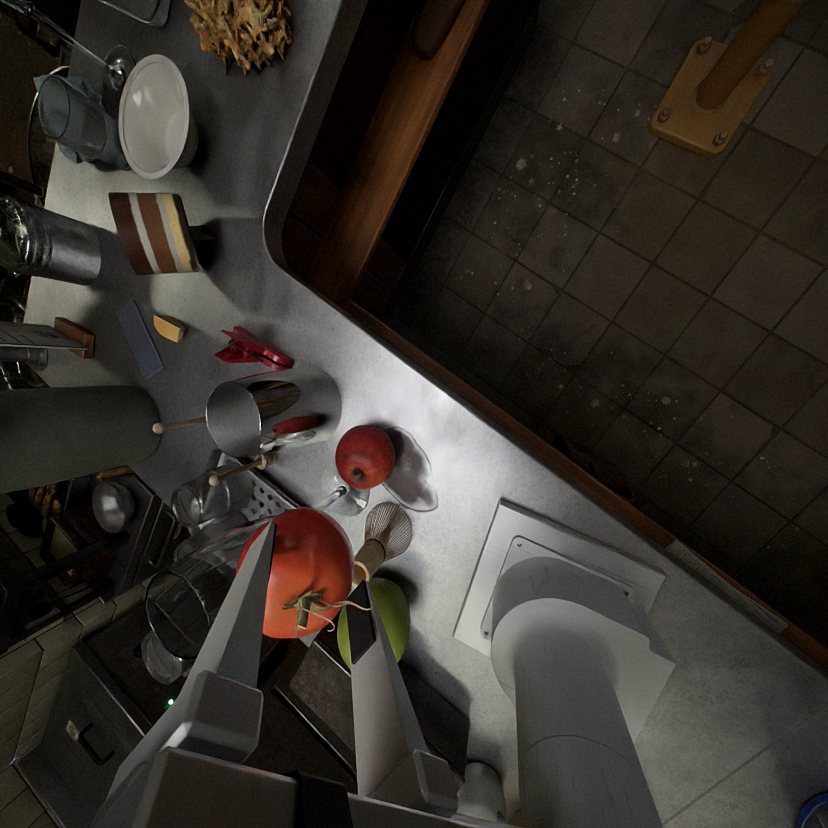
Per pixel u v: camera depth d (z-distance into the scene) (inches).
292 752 45.48
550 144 44.70
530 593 12.30
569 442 44.99
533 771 8.07
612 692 9.82
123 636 45.56
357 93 24.71
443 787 3.91
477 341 50.90
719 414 42.68
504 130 46.18
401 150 26.79
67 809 44.34
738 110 37.59
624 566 13.52
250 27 14.69
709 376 42.50
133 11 17.19
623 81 41.45
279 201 17.64
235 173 17.55
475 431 15.32
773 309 39.78
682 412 43.88
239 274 18.28
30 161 34.02
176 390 20.85
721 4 37.85
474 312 50.52
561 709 8.85
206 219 18.50
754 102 38.01
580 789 7.17
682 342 42.93
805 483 40.88
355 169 28.15
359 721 4.88
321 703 16.76
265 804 2.34
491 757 17.19
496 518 14.92
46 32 70.40
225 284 18.66
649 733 14.61
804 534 41.53
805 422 40.17
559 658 10.33
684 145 39.95
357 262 29.14
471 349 51.32
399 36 25.23
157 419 21.32
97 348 22.64
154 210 15.54
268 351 17.17
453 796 3.92
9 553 44.43
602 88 42.20
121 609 47.91
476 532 15.92
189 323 19.83
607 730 8.35
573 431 48.28
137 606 51.07
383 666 5.13
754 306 40.29
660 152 41.21
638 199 42.48
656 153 41.34
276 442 13.49
